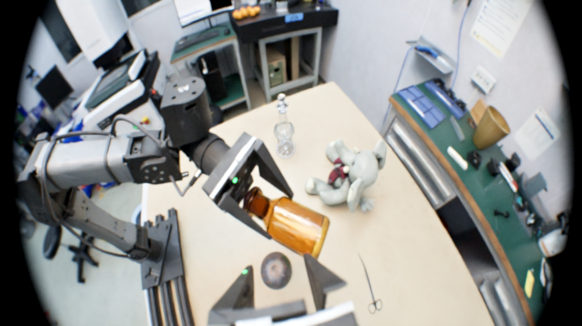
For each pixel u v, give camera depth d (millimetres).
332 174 536
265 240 501
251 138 241
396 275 428
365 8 1096
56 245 551
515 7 257
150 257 372
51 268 699
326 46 1789
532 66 276
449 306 346
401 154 702
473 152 466
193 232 505
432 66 802
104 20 602
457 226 886
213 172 209
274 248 489
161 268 397
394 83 1141
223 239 499
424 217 516
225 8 1256
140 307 821
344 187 492
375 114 1463
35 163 79
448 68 680
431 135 553
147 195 567
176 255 429
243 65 2060
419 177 633
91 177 148
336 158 611
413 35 840
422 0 679
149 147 196
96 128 1048
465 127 586
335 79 1872
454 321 316
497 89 475
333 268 455
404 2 790
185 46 1135
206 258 464
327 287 101
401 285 410
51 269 693
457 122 601
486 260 420
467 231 805
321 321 83
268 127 743
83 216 175
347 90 1738
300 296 417
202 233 505
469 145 529
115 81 798
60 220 124
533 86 295
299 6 1356
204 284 423
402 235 491
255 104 1925
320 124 750
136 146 194
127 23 888
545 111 263
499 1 313
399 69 1050
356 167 430
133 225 317
